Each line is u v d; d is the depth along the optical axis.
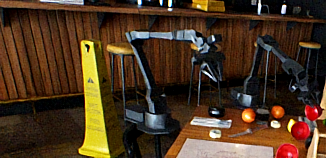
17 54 2.994
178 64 4.147
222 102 4.240
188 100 3.973
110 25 3.413
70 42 3.225
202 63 1.252
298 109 4.357
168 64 4.052
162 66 4.008
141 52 1.458
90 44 2.303
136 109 1.592
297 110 4.314
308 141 1.431
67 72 3.318
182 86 4.334
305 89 1.649
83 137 2.917
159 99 1.507
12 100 2.913
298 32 5.436
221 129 1.631
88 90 2.457
